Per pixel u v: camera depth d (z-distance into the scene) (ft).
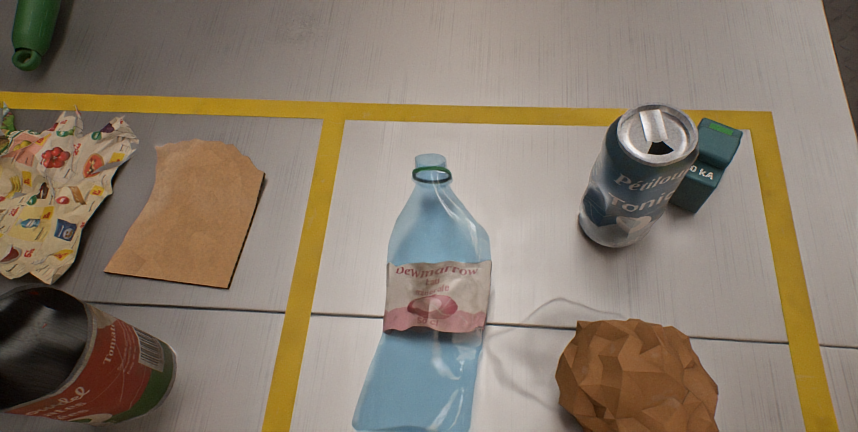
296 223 1.634
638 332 1.169
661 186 1.249
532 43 1.859
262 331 1.505
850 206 1.556
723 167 1.444
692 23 1.852
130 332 1.312
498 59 1.840
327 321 1.506
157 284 1.580
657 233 1.555
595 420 1.183
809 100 1.704
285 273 1.570
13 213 1.703
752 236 1.536
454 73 1.827
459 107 1.769
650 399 1.125
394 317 1.442
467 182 1.657
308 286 1.549
